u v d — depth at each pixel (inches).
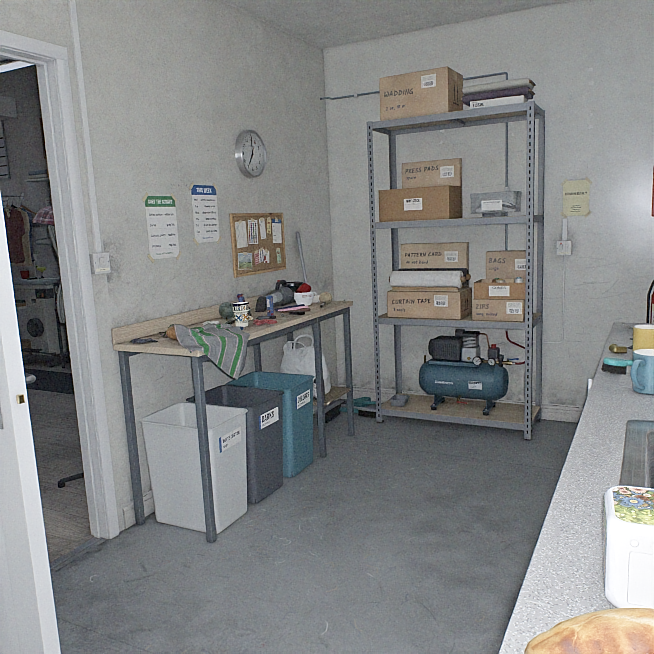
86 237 101.93
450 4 141.08
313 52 167.46
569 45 144.06
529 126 135.08
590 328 152.35
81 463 145.58
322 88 172.69
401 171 163.04
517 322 143.57
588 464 42.97
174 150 120.58
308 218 168.39
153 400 117.99
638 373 58.46
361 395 184.73
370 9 141.89
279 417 124.55
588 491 38.87
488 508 113.87
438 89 143.75
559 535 33.78
